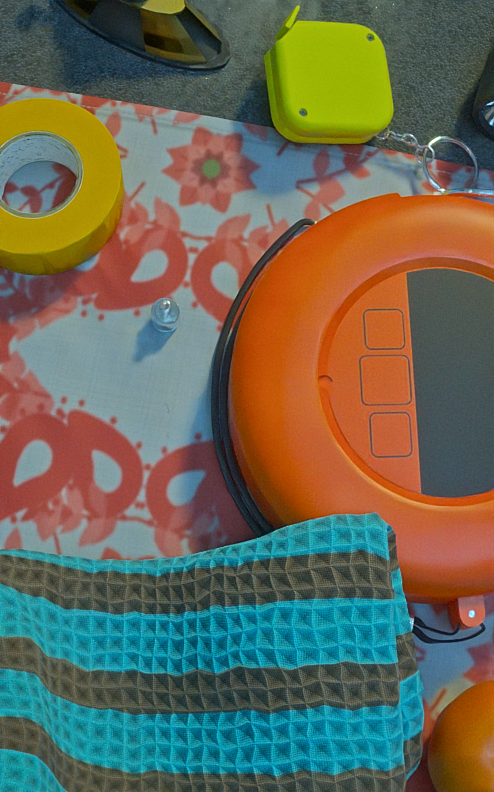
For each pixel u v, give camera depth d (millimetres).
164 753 397
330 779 375
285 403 413
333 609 383
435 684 430
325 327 422
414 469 413
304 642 382
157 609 414
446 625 436
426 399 419
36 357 453
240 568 399
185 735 397
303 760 377
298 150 480
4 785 350
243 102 486
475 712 396
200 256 467
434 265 432
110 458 445
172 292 463
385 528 391
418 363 422
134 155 476
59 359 454
